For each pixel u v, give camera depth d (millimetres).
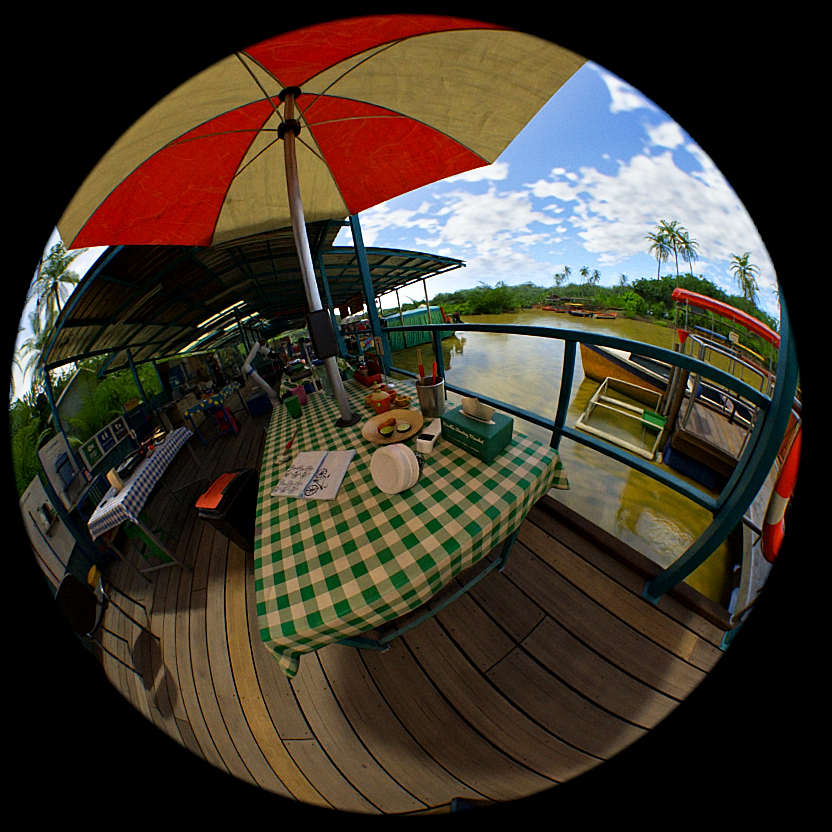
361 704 299
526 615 547
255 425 2987
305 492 452
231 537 877
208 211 502
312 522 379
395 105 265
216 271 2371
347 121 342
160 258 988
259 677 315
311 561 299
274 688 287
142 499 589
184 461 2275
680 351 1056
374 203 1062
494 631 531
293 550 319
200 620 472
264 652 449
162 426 2417
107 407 2936
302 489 449
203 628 435
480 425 459
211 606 586
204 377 6676
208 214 523
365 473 497
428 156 627
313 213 1008
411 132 454
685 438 875
